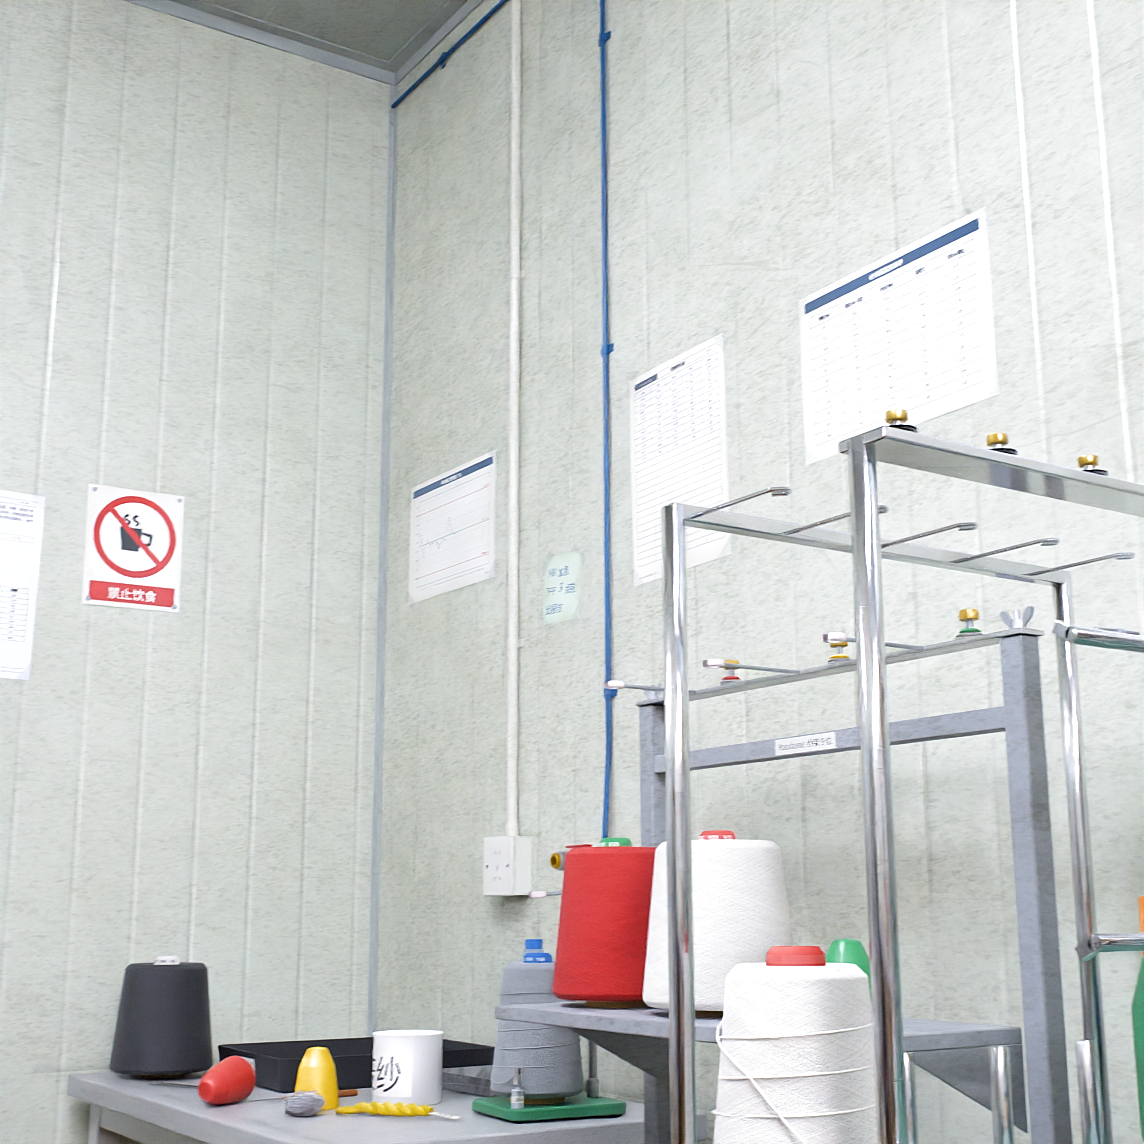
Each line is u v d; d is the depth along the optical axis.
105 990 2.370
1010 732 1.326
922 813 1.607
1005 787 1.518
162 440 2.583
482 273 2.579
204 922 2.474
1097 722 1.435
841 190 1.829
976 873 1.536
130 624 2.496
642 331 2.153
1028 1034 1.274
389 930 2.592
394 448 2.791
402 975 2.533
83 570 2.469
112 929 2.393
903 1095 0.797
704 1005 1.368
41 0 2.605
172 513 2.567
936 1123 1.543
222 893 2.499
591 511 2.214
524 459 2.390
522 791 2.282
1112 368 1.467
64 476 2.480
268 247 2.758
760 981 0.877
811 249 1.863
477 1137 1.645
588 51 2.370
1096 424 1.475
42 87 2.578
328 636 2.685
